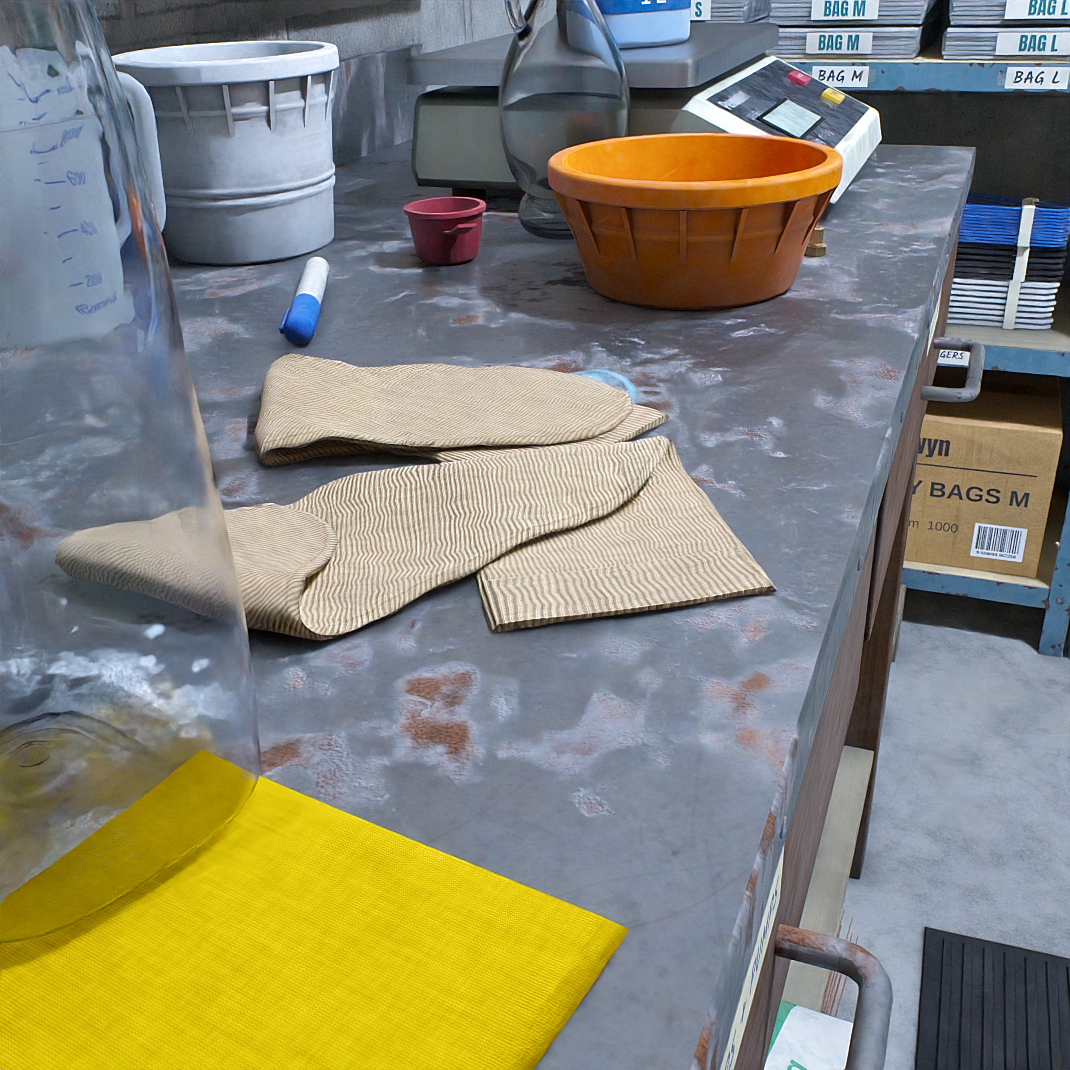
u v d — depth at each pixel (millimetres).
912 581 1877
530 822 286
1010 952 1318
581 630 363
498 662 349
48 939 254
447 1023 232
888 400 526
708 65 835
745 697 329
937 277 705
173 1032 231
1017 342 1677
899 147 1094
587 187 628
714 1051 242
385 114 1178
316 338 636
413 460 485
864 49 1582
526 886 264
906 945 1339
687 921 256
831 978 1301
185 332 654
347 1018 233
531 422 497
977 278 1724
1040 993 1267
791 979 1055
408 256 790
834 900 1138
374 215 909
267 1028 232
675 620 367
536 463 434
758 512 431
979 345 853
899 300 661
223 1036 230
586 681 339
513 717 324
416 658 352
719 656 348
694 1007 236
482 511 417
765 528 420
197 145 736
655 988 240
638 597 373
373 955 247
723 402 531
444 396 528
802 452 478
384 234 850
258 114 732
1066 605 1799
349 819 285
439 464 439
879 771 1612
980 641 1890
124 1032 232
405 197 966
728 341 607
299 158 763
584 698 331
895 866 1450
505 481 426
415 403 522
